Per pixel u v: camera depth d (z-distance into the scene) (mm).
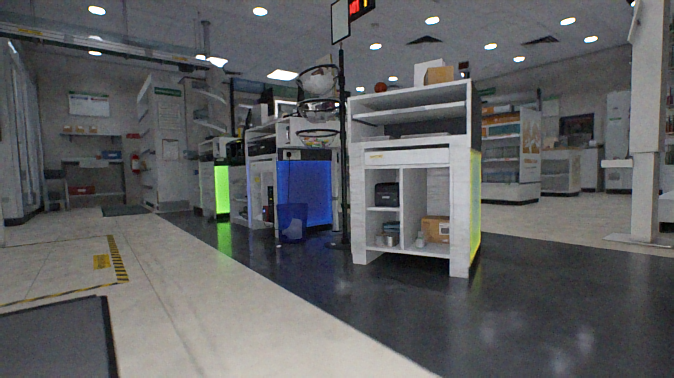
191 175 4897
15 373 910
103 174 6421
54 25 4856
